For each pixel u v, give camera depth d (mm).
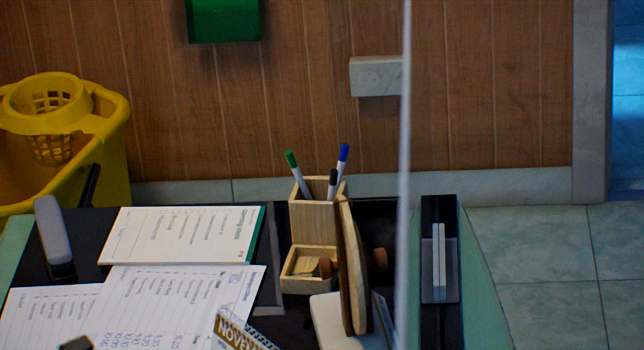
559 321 3183
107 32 3380
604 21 3302
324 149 3508
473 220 3524
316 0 3315
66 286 2090
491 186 3537
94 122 3145
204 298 2040
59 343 1982
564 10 3300
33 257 2163
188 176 3563
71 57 3416
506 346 1929
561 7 3296
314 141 3500
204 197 3590
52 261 2088
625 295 3242
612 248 3390
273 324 1990
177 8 3341
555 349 3106
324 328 1925
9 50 3414
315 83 3421
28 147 3379
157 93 3453
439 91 3416
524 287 3292
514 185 3532
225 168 3547
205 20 3303
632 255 3362
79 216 2245
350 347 1889
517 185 3532
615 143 3764
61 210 2263
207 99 3455
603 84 3380
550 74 3381
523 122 3446
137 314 2020
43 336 1997
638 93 3965
